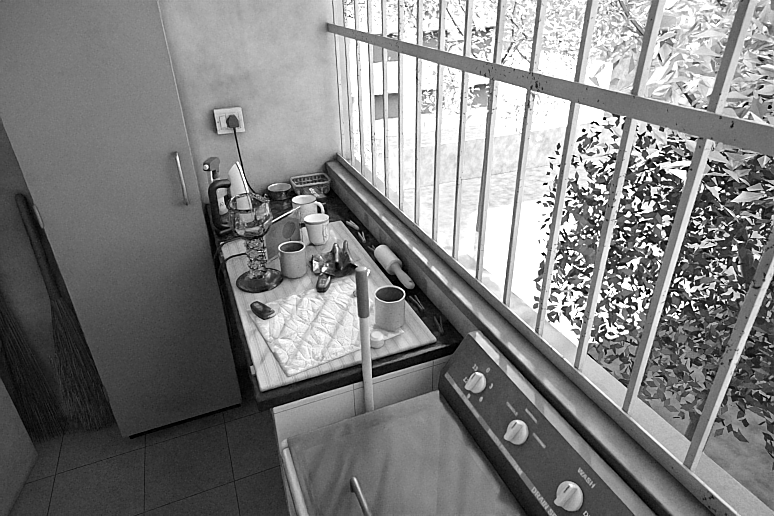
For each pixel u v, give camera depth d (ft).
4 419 5.910
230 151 6.369
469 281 4.084
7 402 5.992
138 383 6.221
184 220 5.559
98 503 5.961
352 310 4.315
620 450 2.668
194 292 5.974
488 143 3.470
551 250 3.071
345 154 6.974
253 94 6.179
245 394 7.429
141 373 6.177
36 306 6.315
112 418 6.940
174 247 5.649
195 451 6.562
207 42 5.756
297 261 4.698
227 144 6.319
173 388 6.439
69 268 5.330
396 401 4.005
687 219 2.219
